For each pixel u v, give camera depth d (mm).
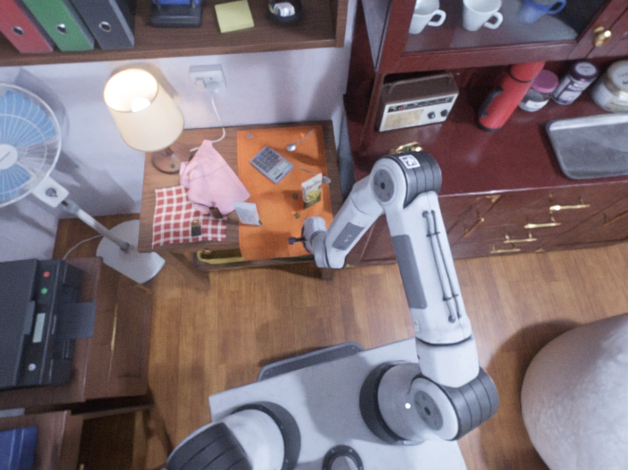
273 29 876
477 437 1747
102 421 1776
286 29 876
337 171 1432
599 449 1253
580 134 1319
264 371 1607
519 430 1758
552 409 1477
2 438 1003
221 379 1839
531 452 1726
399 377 768
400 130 1330
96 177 1791
